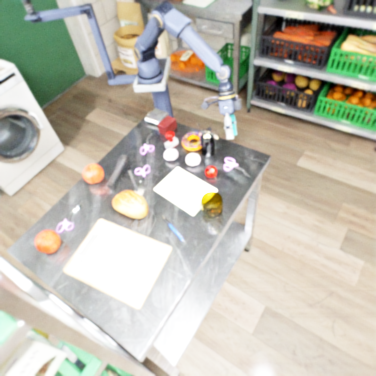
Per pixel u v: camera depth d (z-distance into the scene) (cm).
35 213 232.9
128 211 109.8
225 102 109.3
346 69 202.8
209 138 122.1
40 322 50.2
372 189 208.9
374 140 235.5
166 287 97.2
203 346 162.7
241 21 217.5
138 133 144.5
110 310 94.9
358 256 181.9
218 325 168.1
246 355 157.7
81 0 289.7
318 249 187.5
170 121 139.0
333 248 186.7
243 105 280.6
